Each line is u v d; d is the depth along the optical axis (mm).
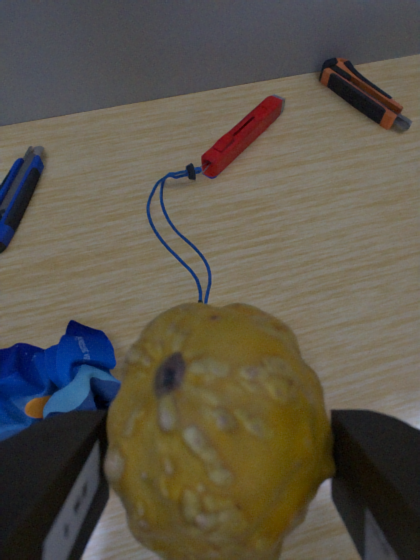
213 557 78
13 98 460
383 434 83
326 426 91
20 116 482
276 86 525
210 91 520
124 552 257
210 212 410
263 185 430
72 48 429
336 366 322
